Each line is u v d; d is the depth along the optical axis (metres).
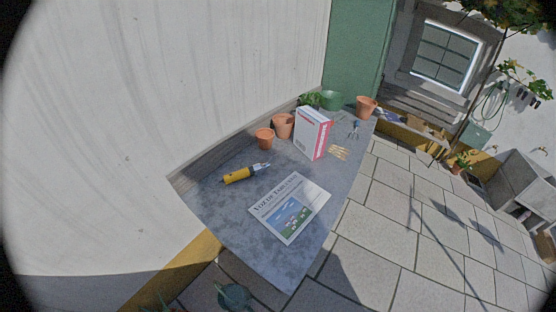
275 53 0.765
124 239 0.423
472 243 1.032
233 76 0.624
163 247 0.616
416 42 1.547
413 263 1.020
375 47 0.972
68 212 0.229
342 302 0.861
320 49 1.141
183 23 0.353
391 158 2.088
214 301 0.825
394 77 2.023
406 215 1.396
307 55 1.027
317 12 0.875
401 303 0.792
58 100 0.163
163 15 0.294
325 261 1.108
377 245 1.185
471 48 1.253
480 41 1.054
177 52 0.389
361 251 1.155
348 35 1.031
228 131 0.743
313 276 1.017
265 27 0.623
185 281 0.843
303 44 0.927
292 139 0.934
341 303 0.856
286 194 0.639
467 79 1.458
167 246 0.638
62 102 0.173
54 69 0.131
